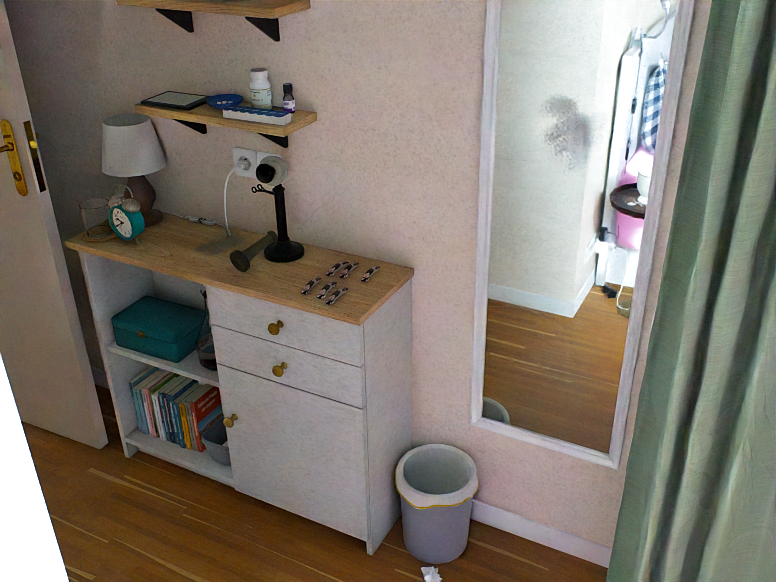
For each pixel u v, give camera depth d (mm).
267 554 2258
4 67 2043
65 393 2591
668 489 1812
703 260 1389
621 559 1935
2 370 834
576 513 2180
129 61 2217
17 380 2682
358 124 1958
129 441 2577
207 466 2454
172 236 2238
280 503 2309
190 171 2293
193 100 2071
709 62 1356
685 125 1599
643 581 1781
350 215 2093
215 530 2340
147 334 2330
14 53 2052
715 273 1537
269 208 2214
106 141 2169
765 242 1457
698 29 1511
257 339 2045
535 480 2197
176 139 2263
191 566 2223
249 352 2081
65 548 2285
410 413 2273
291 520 2372
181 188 2340
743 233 1334
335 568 2211
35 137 2164
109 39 2216
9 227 2329
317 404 2047
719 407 1549
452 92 1804
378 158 1974
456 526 2161
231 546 2285
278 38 1948
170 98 2091
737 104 1257
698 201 1453
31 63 2404
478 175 1865
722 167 1302
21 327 2532
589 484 2115
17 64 2067
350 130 1976
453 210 1939
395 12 1783
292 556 2250
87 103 2367
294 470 2211
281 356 2031
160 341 2318
